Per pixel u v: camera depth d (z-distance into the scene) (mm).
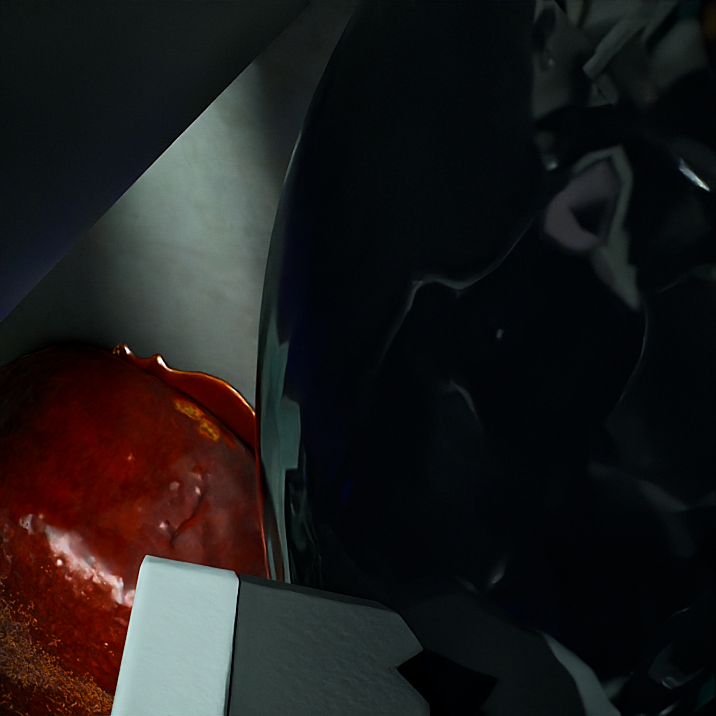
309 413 101
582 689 71
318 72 335
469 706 81
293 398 104
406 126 96
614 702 68
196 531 388
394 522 90
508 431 82
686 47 80
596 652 71
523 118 87
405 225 93
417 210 92
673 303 75
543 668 75
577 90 84
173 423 394
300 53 334
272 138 351
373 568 92
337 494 96
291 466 103
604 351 77
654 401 73
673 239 76
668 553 68
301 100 342
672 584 67
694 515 68
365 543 92
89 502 380
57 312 416
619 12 84
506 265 84
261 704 80
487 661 80
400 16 104
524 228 84
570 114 84
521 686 76
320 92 115
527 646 77
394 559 90
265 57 339
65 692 402
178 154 366
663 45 81
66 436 389
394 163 96
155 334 405
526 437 81
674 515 69
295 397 103
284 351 107
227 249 377
